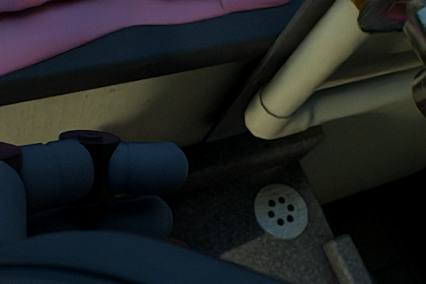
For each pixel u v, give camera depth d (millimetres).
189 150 513
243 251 554
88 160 105
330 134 693
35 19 295
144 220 119
